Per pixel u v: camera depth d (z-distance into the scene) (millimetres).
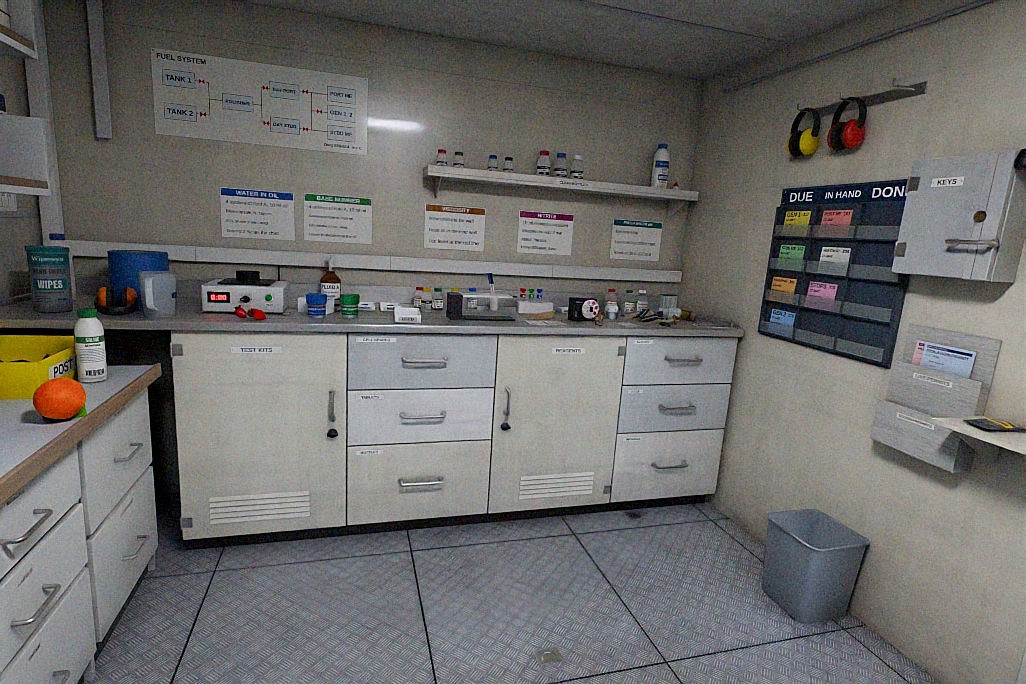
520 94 2594
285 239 2432
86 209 2204
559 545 2302
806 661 1742
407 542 2250
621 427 2458
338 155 2425
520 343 2237
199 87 2225
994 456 1540
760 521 2433
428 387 2165
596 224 2838
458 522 2403
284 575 1990
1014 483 1506
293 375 2010
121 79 2150
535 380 2290
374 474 2176
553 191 2737
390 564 2096
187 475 1977
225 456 2001
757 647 1789
